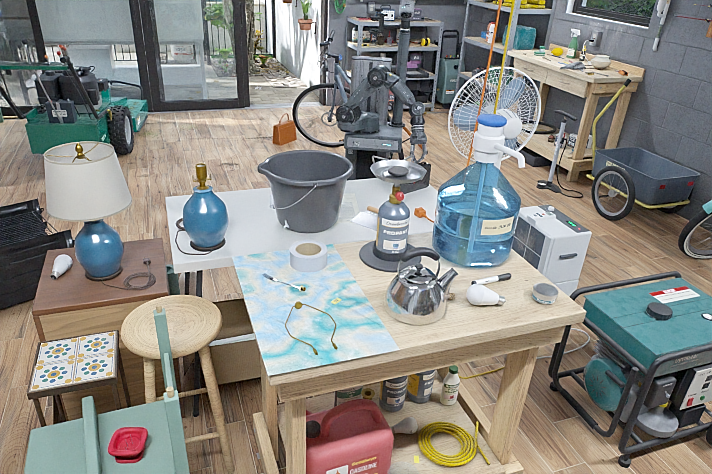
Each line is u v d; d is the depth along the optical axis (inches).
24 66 140.41
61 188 68.81
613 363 85.75
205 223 74.63
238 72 239.23
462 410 81.89
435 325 57.05
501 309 60.15
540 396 96.35
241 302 102.94
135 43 220.61
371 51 253.24
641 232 155.71
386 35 252.07
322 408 80.92
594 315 85.32
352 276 64.57
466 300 61.36
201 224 74.60
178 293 114.93
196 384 86.00
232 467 79.08
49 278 78.01
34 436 62.23
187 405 90.61
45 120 166.29
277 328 55.30
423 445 74.92
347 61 251.46
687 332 79.89
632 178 155.28
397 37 249.60
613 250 145.47
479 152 64.33
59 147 73.07
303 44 287.83
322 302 59.64
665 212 167.90
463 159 202.32
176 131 214.99
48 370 65.20
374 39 246.18
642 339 77.92
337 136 219.06
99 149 75.49
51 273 77.46
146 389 69.50
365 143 106.24
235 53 235.55
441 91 263.00
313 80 278.28
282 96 270.30
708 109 154.28
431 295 56.39
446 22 258.80
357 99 99.53
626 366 85.60
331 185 79.04
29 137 163.91
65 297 74.20
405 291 56.44
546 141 197.71
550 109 216.02
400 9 99.34
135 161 185.05
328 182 77.52
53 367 65.68
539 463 83.72
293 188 78.16
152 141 203.44
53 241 111.56
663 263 140.48
